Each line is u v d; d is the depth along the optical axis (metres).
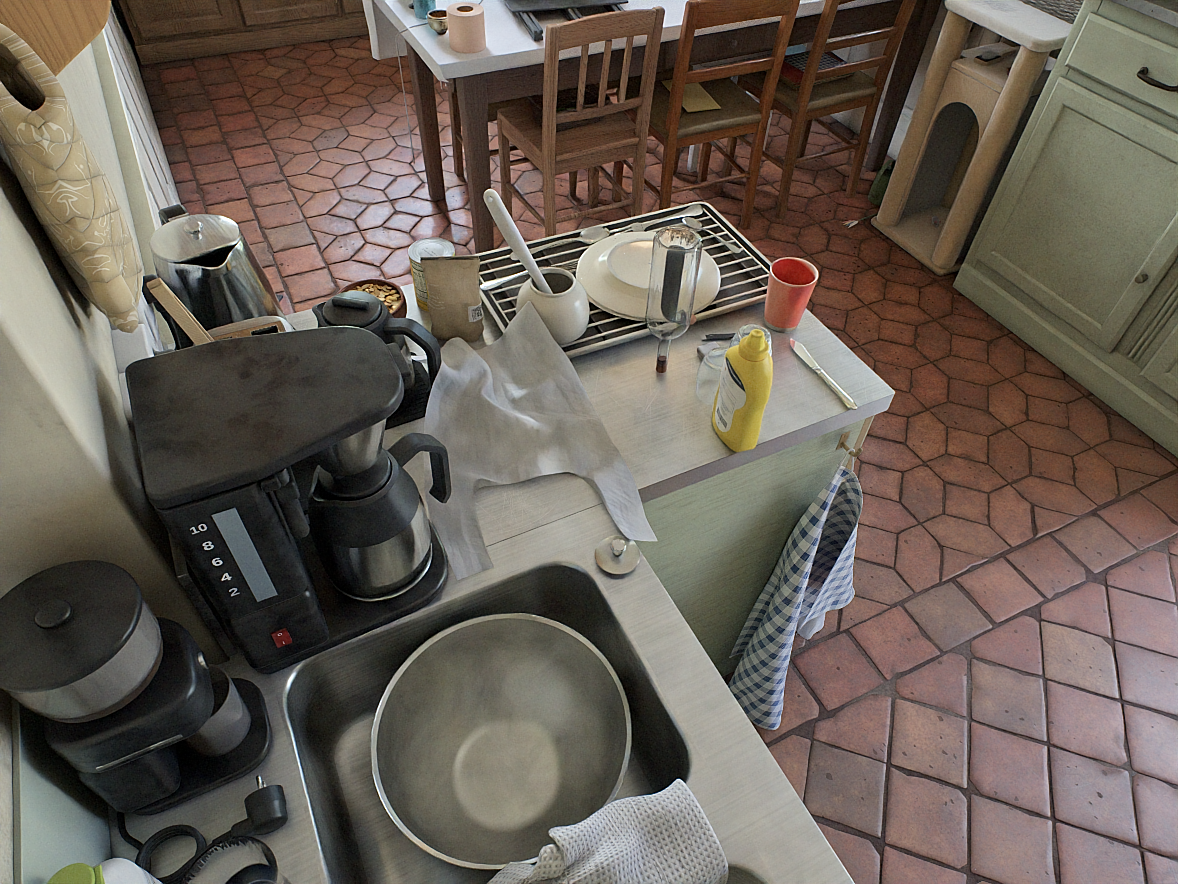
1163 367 2.337
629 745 0.917
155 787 0.781
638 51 2.584
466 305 1.265
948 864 1.624
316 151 3.452
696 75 2.594
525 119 2.730
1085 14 2.250
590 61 2.531
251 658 0.875
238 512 0.718
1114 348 2.473
